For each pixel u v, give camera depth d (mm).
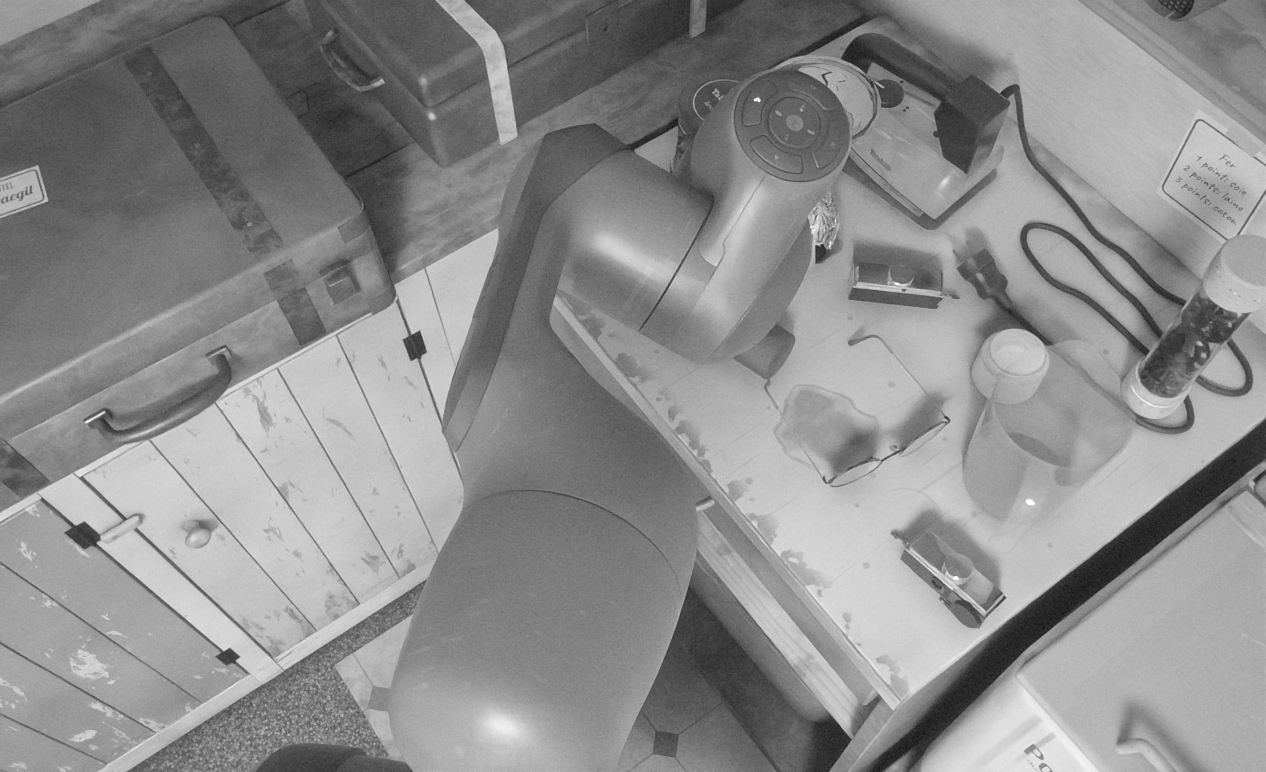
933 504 1070
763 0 1426
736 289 660
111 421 1080
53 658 1416
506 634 428
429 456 1621
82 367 1004
